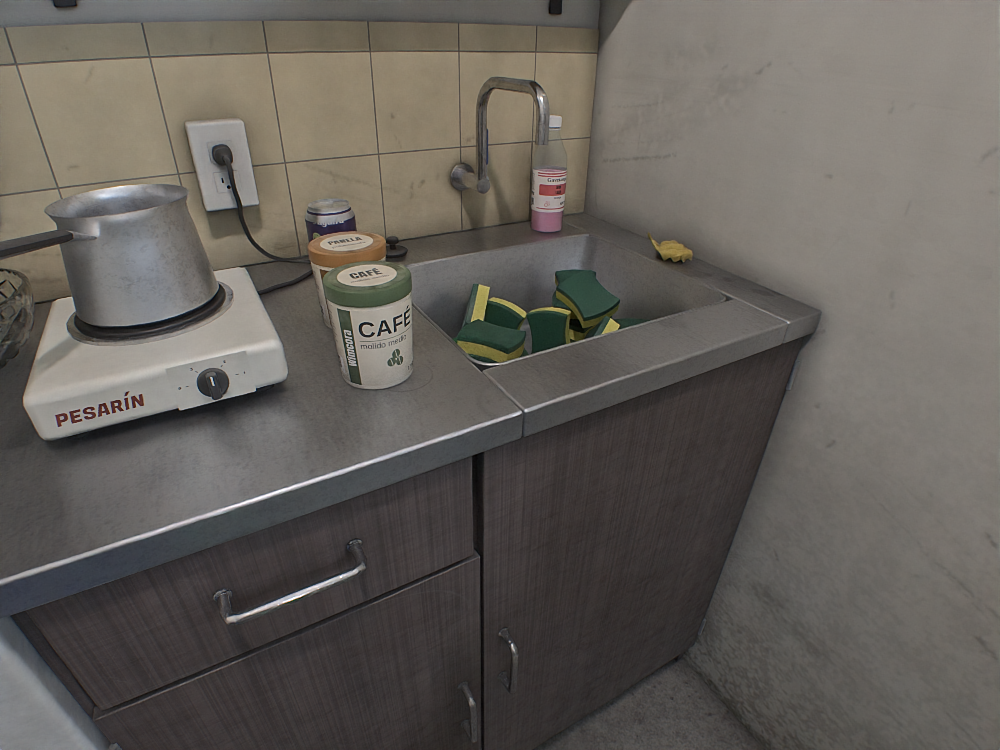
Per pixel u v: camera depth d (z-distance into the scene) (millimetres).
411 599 606
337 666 596
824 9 647
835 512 816
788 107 722
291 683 571
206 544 424
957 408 634
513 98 960
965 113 553
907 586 741
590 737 1100
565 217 1121
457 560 614
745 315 734
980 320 592
